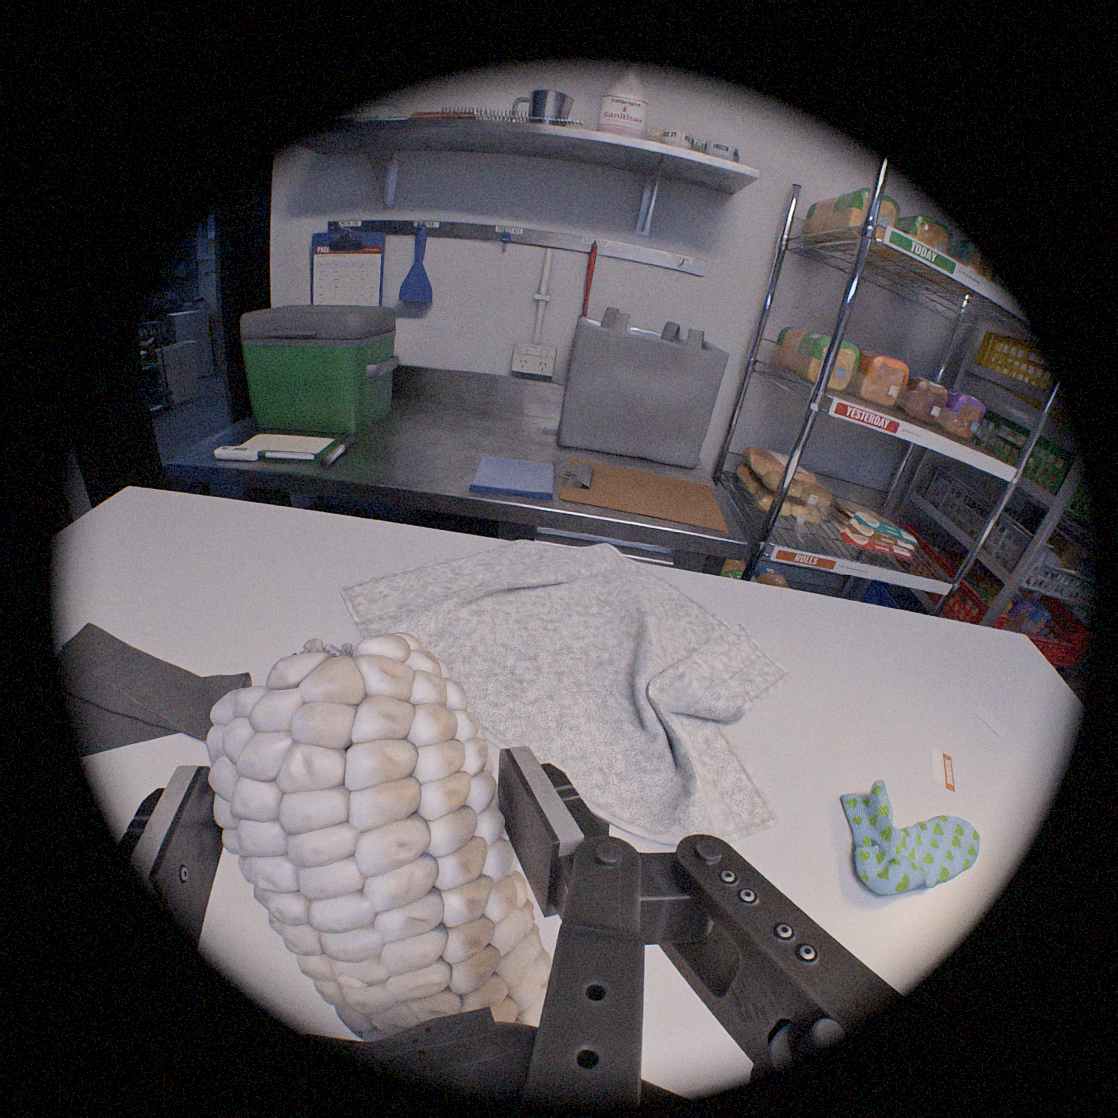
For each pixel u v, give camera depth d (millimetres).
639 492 911
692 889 71
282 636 436
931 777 408
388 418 1082
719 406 1257
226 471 758
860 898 298
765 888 68
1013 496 1325
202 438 3032
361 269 1041
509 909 94
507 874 104
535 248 1034
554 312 1130
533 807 88
